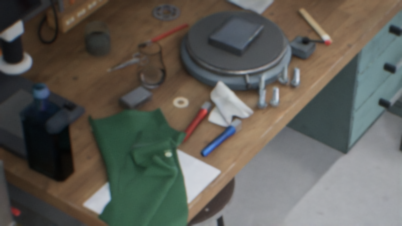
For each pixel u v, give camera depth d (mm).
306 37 2657
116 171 2334
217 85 2471
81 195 2290
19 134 2378
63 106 2449
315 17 2785
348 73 2908
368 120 3146
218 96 2515
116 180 2315
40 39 2643
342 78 2931
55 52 2619
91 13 2737
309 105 3066
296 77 2564
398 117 3839
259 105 2512
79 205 2269
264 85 2573
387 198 3552
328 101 3014
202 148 2415
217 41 2570
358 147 3716
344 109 2998
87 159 2367
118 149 2392
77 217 2287
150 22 2727
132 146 2389
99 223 2253
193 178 2346
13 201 2334
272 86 2581
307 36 2727
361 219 3477
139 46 2648
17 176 2322
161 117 2469
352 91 2940
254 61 2560
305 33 2735
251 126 2476
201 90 2554
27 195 3055
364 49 2871
